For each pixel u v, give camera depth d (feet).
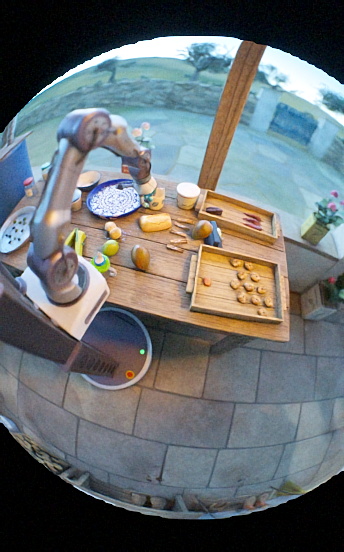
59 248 1.121
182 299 2.381
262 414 4.004
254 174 9.155
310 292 5.405
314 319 5.555
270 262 2.750
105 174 3.291
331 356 5.100
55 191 0.893
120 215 2.694
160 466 2.951
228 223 3.008
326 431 3.743
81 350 1.589
